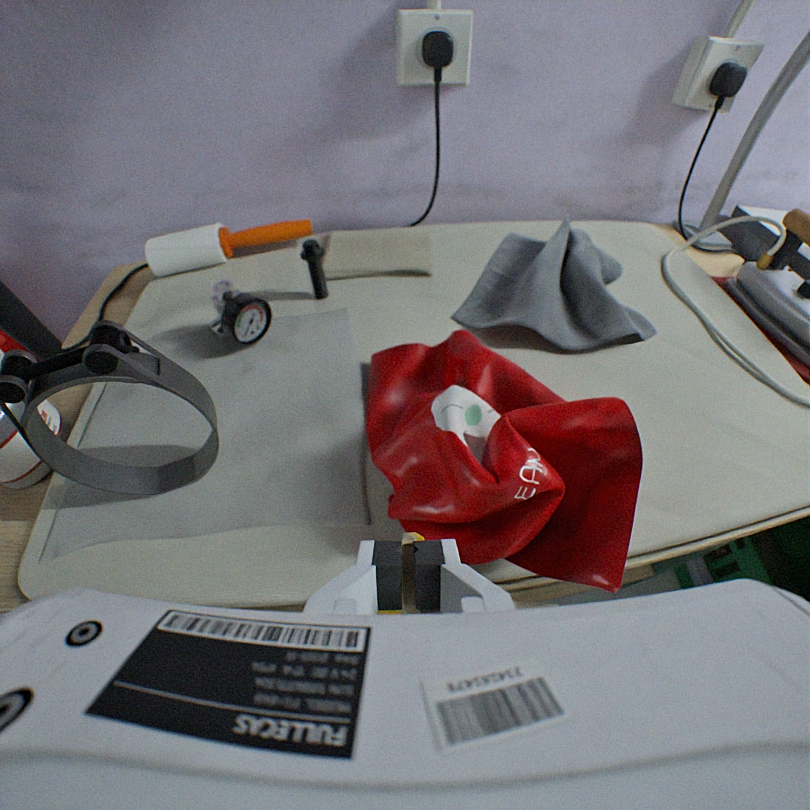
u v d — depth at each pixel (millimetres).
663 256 479
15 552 256
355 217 567
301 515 261
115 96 368
